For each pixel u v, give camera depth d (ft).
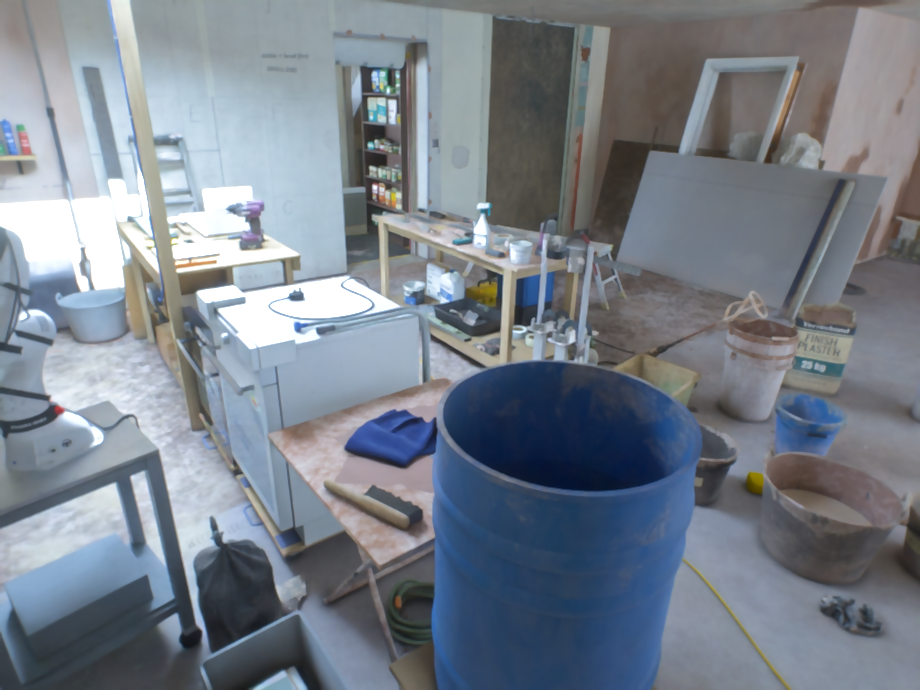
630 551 2.928
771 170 17.077
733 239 17.845
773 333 11.017
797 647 6.434
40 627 5.207
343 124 26.068
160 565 6.395
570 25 20.961
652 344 14.170
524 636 3.168
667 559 3.156
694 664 6.210
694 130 19.256
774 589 7.187
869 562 7.152
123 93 13.836
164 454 9.482
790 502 7.090
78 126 13.536
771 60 17.173
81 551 6.059
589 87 22.463
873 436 10.527
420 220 13.855
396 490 5.122
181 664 6.064
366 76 22.197
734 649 6.391
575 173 23.543
